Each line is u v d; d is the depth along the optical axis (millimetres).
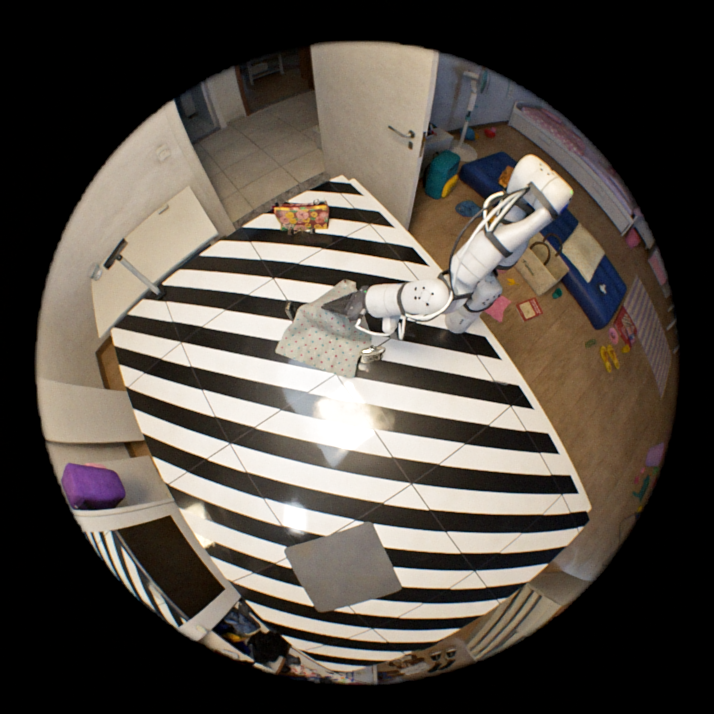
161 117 835
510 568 876
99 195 967
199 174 1490
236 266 1164
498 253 491
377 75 953
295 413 1030
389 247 1172
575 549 1612
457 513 943
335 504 959
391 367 1062
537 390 1927
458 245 2188
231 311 1118
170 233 1409
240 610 1084
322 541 925
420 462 988
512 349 1996
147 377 1063
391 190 1705
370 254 1164
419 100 940
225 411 1032
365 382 1051
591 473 1764
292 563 904
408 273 1144
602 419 1859
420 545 919
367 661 772
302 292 1130
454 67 1442
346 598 868
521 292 2097
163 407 1035
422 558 907
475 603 844
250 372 1063
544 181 373
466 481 968
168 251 1379
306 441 1008
